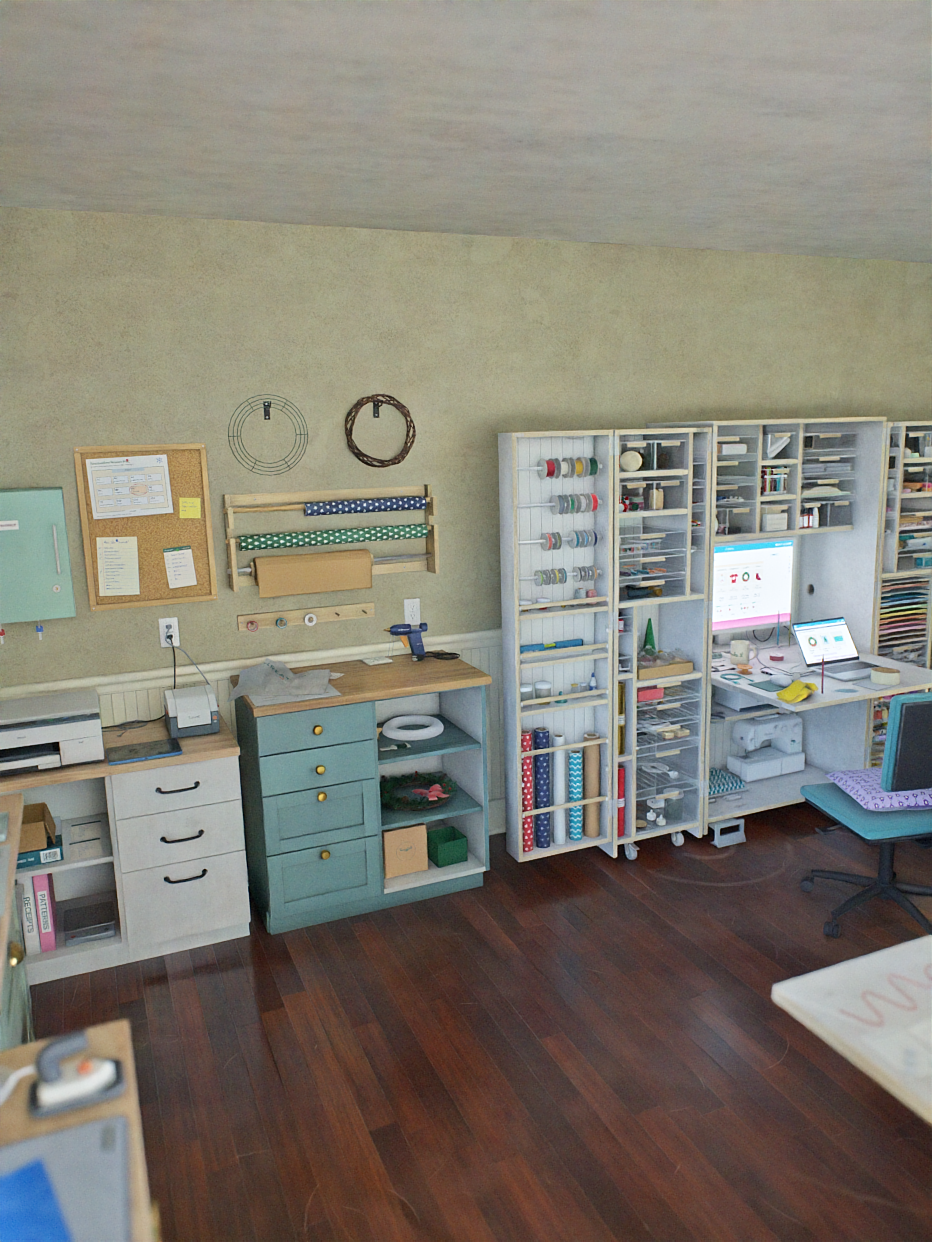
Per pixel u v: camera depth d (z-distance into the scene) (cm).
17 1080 134.1
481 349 383.4
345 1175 229.3
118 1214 109.0
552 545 354.4
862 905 350.5
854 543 427.9
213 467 349.2
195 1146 240.1
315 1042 280.0
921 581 434.2
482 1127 243.9
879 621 426.5
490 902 360.5
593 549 371.4
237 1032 285.7
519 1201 220.1
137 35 182.1
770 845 402.6
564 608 363.4
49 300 318.7
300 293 351.2
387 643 386.3
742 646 408.7
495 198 316.8
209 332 340.7
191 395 341.9
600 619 372.6
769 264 432.3
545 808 370.3
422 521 385.7
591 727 385.2
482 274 378.2
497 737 416.9
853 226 378.2
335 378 361.7
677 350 420.4
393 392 371.7
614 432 354.4
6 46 185.5
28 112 222.6
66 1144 120.1
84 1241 105.4
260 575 351.8
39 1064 127.5
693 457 370.7
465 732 372.1
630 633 372.8
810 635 406.3
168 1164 234.3
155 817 314.5
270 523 361.1
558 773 374.2
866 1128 239.8
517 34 186.5
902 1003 152.6
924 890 338.9
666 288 412.9
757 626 440.9
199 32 181.6
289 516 363.5
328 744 330.4
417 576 388.9
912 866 380.1
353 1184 226.5
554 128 245.2
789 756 454.3
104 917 329.8
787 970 310.1
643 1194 221.1
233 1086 261.9
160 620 350.2
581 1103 251.5
